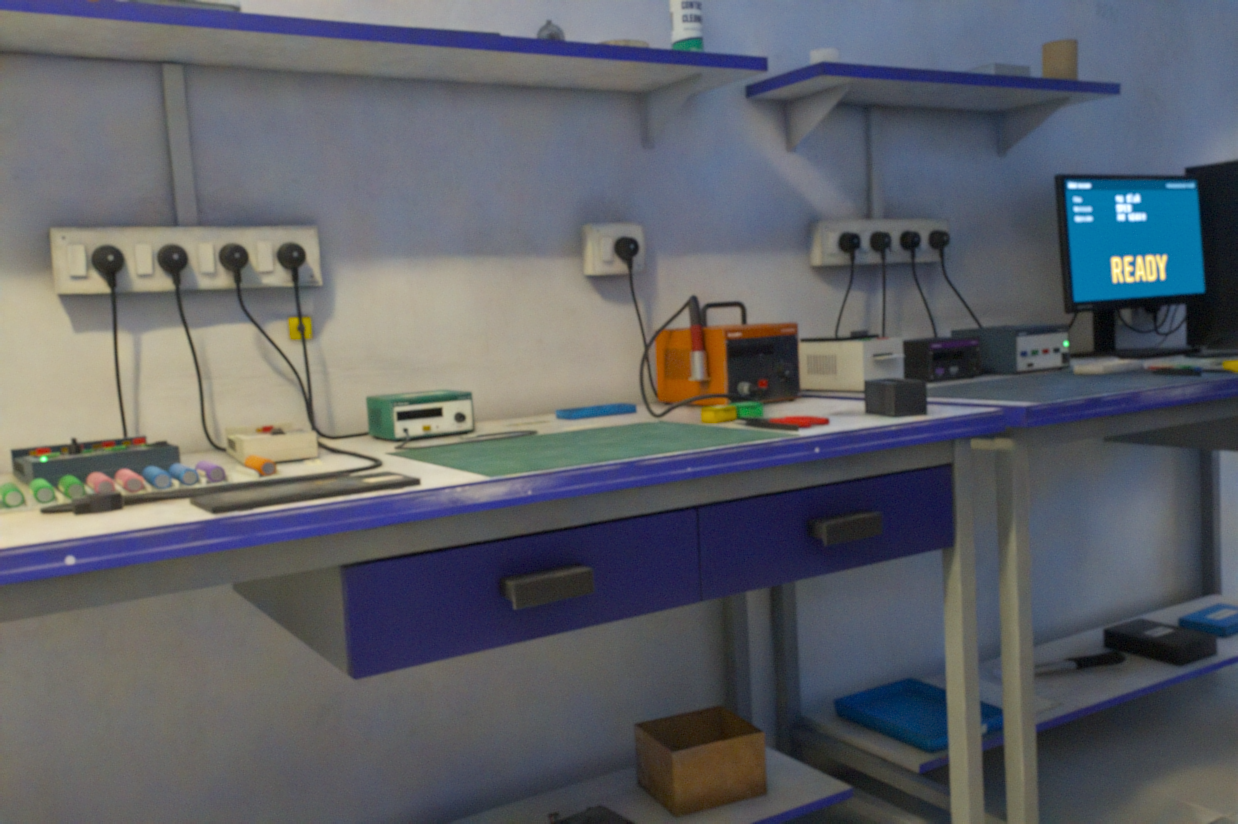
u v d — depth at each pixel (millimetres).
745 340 1749
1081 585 2580
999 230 2386
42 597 980
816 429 1416
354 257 1675
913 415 1495
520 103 1802
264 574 1075
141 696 1553
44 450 1321
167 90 1521
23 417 1464
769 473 1385
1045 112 2278
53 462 1249
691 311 1752
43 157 1462
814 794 1775
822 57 1967
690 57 1723
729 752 1750
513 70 1687
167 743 1574
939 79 1995
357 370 1686
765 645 2114
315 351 1652
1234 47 2774
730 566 1360
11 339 1453
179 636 1575
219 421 1588
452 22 1737
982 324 2374
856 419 1504
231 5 1430
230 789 1621
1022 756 1646
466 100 1755
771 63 2056
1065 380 1903
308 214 1638
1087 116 2512
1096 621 2614
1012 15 2373
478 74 1701
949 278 2318
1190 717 2432
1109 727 2398
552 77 1752
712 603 2046
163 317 1544
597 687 1929
